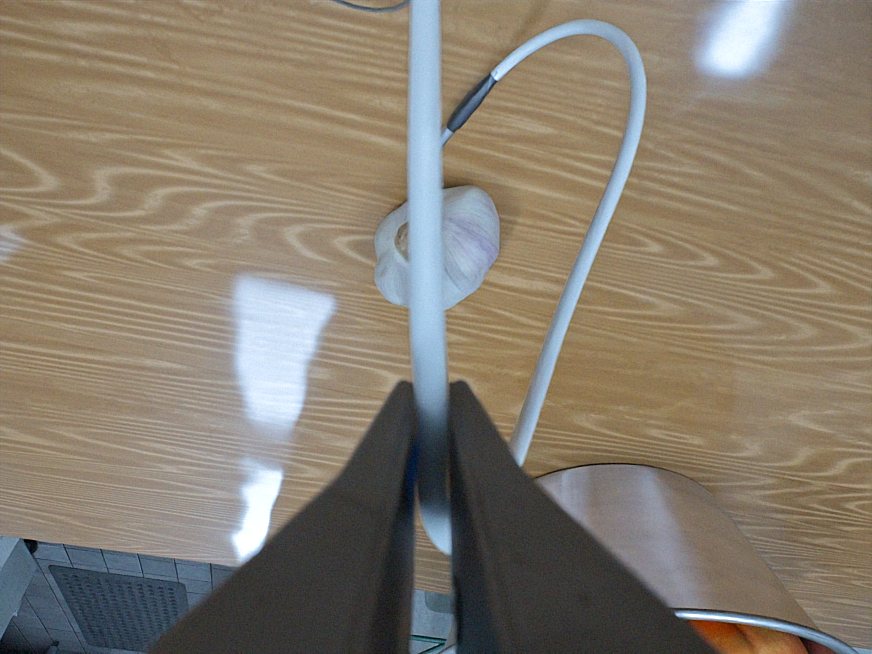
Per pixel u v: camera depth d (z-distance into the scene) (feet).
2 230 1.066
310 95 0.872
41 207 1.028
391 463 0.213
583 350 1.208
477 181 0.956
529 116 0.878
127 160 0.958
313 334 1.212
